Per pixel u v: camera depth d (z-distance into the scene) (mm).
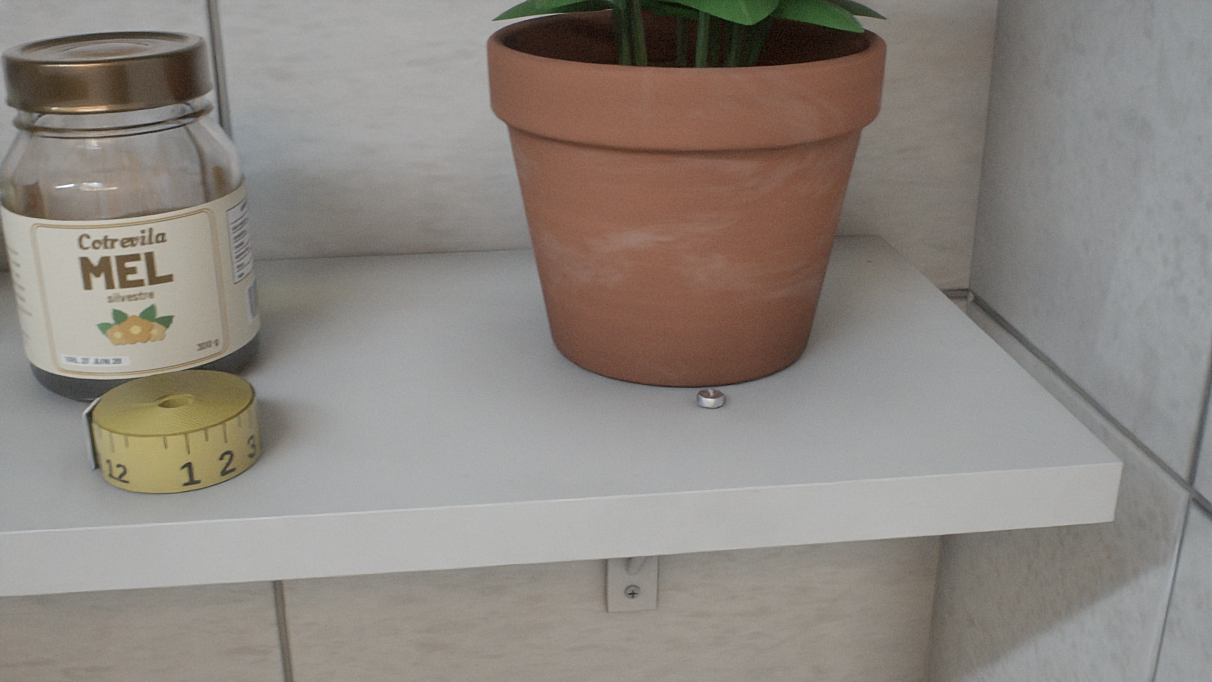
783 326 378
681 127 331
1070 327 445
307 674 563
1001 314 502
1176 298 378
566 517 319
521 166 375
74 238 344
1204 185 361
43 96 337
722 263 356
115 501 316
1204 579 369
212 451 320
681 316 364
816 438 348
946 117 504
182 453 316
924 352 403
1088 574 441
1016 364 394
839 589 582
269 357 400
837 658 596
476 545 319
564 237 367
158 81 344
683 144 333
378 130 478
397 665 567
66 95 336
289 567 315
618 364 378
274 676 562
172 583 312
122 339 356
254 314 389
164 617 544
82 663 548
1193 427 372
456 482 325
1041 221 463
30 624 537
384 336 417
